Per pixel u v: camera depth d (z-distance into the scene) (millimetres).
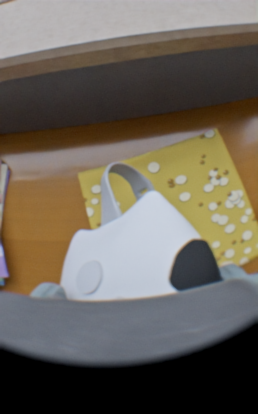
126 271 83
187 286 68
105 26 185
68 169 215
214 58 329
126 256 89
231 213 168
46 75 334
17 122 428
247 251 145
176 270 75
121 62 325
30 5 219
